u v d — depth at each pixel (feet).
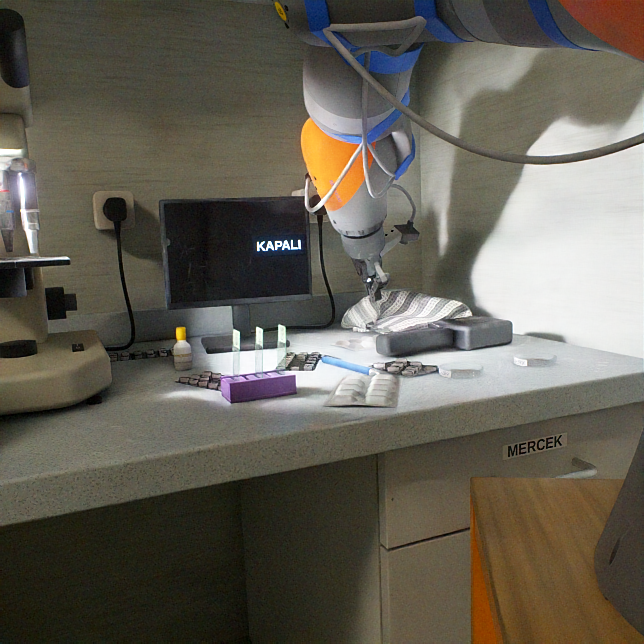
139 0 3.647
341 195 3.204
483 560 1.599
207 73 3.848
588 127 3.108
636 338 2.968
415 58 2.414
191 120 3.845
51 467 1.747
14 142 2.355
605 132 3.017
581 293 3.251
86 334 3.094
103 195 3.558
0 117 2.327
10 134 2.346
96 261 3.728
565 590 1.293
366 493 2.400
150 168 3.785
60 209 3.617
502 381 2.500
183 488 1.861
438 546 2.387
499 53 3.644
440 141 4.261
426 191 4.475
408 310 3.962
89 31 3.564
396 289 4.455
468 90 3.935
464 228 4.109
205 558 4.231
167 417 2.188
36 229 2.643
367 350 3.257
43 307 2.889
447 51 4.094
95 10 3.563
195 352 3.397
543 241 3.465
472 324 3.171
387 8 1.700
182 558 4.167
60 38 3.510
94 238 3.708
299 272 3.555
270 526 3.640
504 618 1.212
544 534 1.529
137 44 3.671
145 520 4.037
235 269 3.458
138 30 3.664
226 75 3.895
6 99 2.270
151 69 3.718
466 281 4.144
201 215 3.371
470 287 4.110
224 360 3.147
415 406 2.200
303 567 3.168
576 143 3.186
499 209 3.775
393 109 2.583
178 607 4.198
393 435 2.129
